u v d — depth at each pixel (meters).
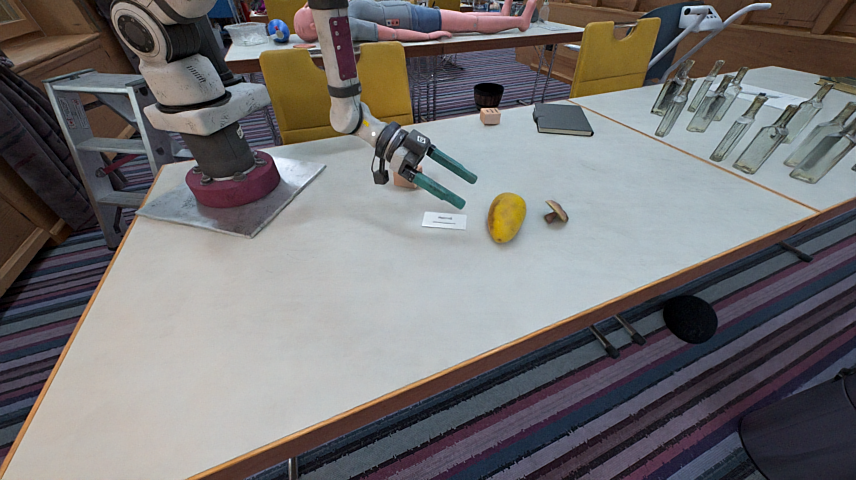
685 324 1.146
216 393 0.346
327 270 0.485
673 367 1.096
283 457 0.344
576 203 0.620
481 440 0.929
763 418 0.879
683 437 0.933
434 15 1.973
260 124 2.800
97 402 0.339
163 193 0.652
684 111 1.007
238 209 0.592
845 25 1.811
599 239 0.538
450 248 0.522
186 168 0.733
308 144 0.830
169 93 0.475
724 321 1.236
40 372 1.090
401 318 0.419
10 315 1.269
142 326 0.411
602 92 1.261
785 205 0.612
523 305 0.434
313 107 0.836
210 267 0.491
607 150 0.797
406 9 1.919
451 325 0.410
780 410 0.839
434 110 2.506
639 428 0.952
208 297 0.446
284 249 0.522
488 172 0.714
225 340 0.395
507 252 0.514
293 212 0.600
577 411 0.989
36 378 1.074
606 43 1.146
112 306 0.435
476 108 3.096
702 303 1.152
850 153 0.780
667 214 0.591
